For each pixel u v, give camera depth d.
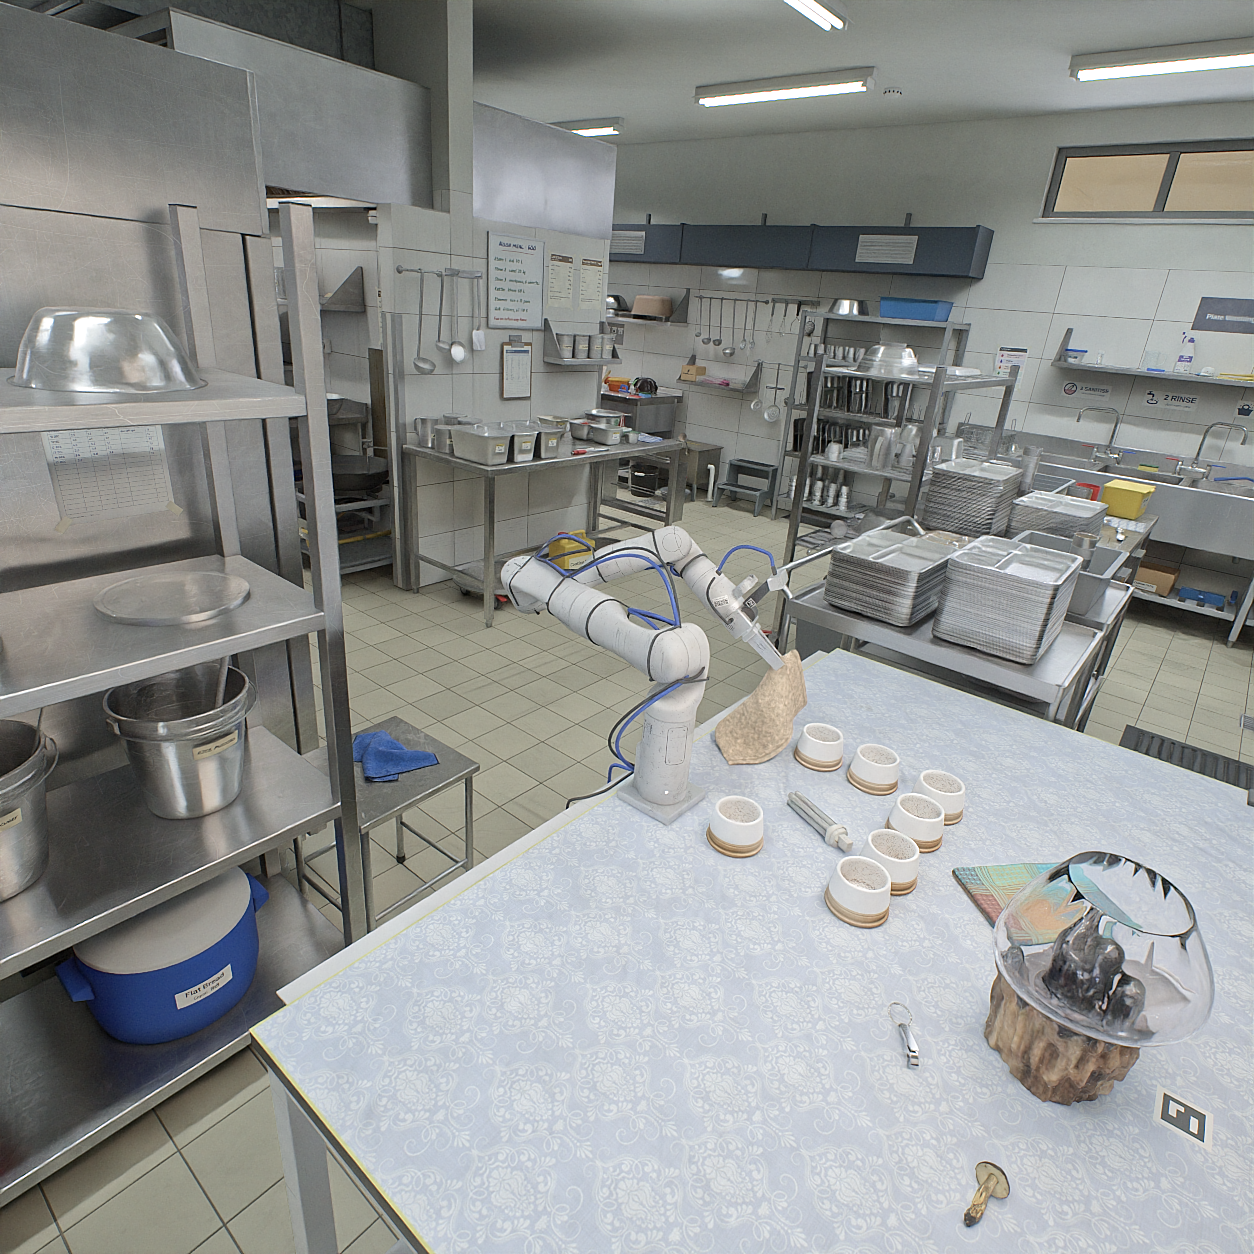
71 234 1.392
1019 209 5.230
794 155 6.106
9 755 1.380
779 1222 0.772
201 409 1.173
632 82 5.064
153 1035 1.543
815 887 1.231
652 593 4.695
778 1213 0.780
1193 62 3.633
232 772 1.558
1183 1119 0.909
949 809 1.398
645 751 1.355
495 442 3.703
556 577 1.484
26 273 1.360
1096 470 4.913
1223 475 4.870
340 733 1.556
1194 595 4.759
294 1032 0.924
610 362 4.874
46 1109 1.433
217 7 3.399
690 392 7.291
